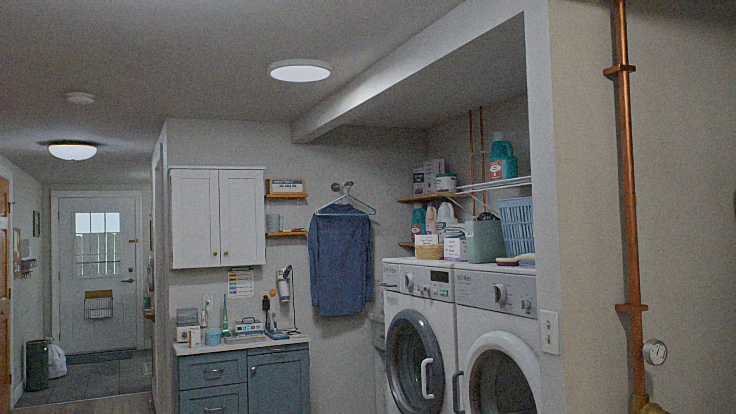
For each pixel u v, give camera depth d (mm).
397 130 4283
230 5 1920
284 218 3920
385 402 4051
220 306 3728
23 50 2303
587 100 1607
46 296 7489
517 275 1998
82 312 7638
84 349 7627
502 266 2117
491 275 2138
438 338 2513
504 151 3184
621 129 1596
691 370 1706
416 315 2625
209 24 2085
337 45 2365
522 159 3343
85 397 5565
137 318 7882
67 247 7613
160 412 4782
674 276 1700
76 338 7597
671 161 1720
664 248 1690
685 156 1743
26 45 2246
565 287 1544
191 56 2448
